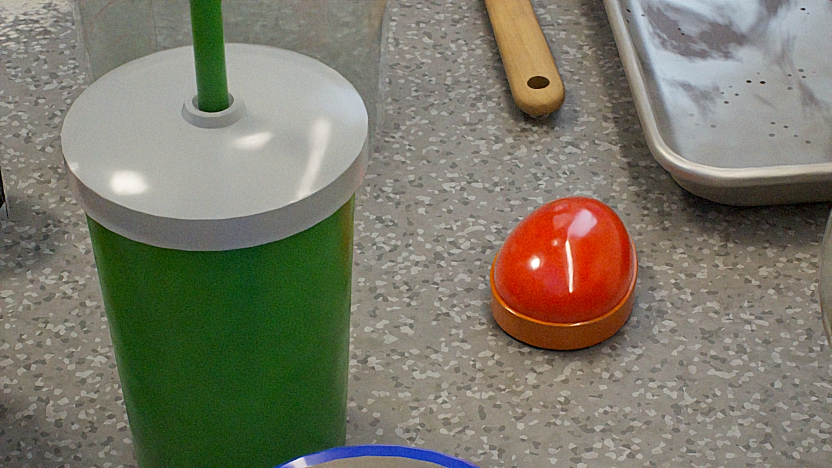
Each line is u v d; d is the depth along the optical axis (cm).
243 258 53.4
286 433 58.2
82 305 67.7
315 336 56.6
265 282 54.2
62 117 75.9
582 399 64.1
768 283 68.4
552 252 65.4
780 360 65.4
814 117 75.5
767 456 62.1
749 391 64.3
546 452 62.3
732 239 70.2
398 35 80.0
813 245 69.9
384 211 71.5
